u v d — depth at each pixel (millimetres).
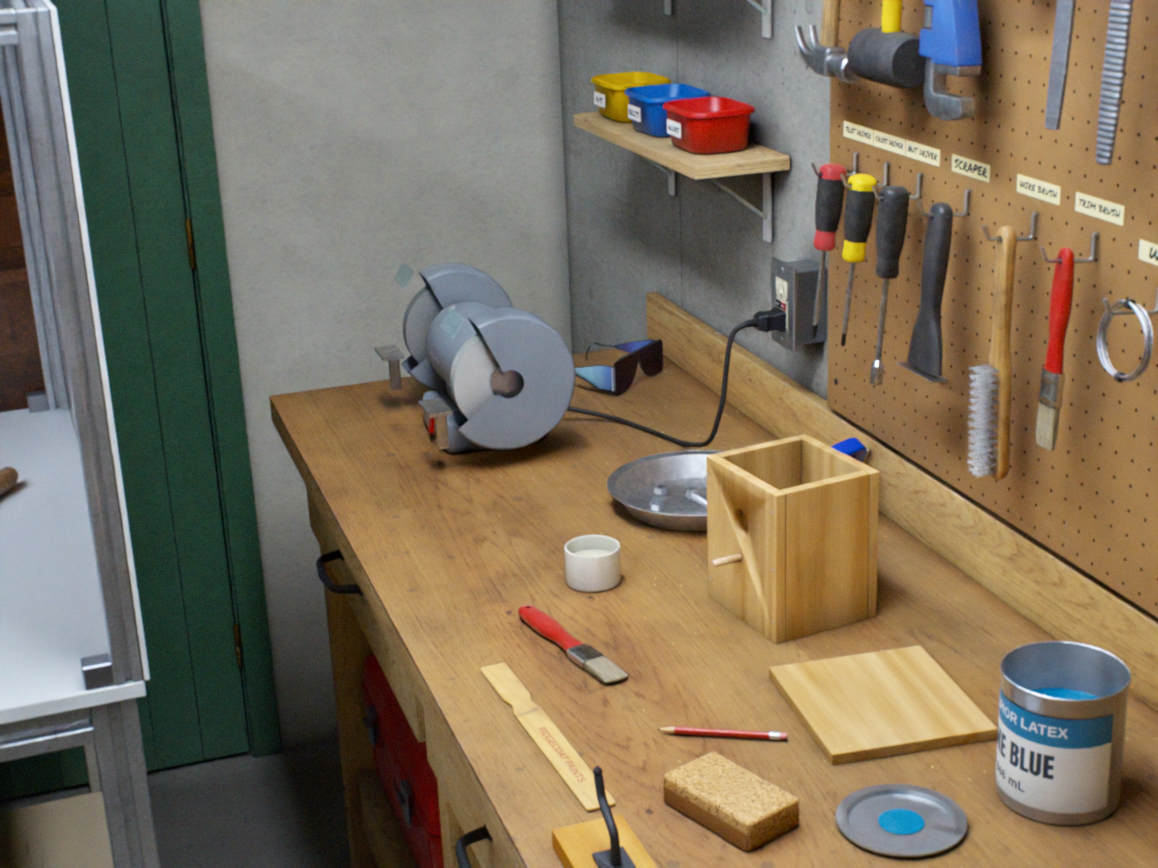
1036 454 1753
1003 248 1680
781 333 2250
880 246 1899
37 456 2444
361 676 2785
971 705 1630
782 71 2254
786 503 1744
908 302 1964
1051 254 1675
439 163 3137
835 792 1515
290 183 3058
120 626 1752
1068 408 1685
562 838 1429
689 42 2544
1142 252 1536
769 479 1888
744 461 1865
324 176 3075
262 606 3281
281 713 3377
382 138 3088
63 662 1820
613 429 2454
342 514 2186
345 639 2755
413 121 3097
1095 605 1699
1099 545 1668
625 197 2914
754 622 1825
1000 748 1480
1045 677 1517
